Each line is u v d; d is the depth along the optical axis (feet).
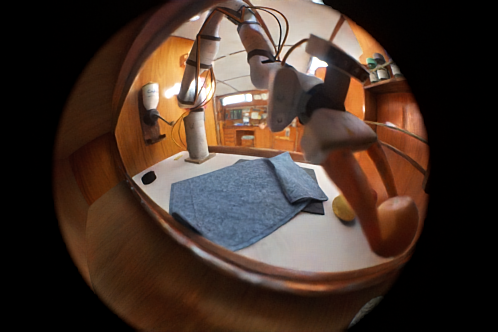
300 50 1.763
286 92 0.300
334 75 0.168
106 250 0.207
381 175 0.177
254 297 0.231
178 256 0.385
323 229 0.497
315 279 0.188
